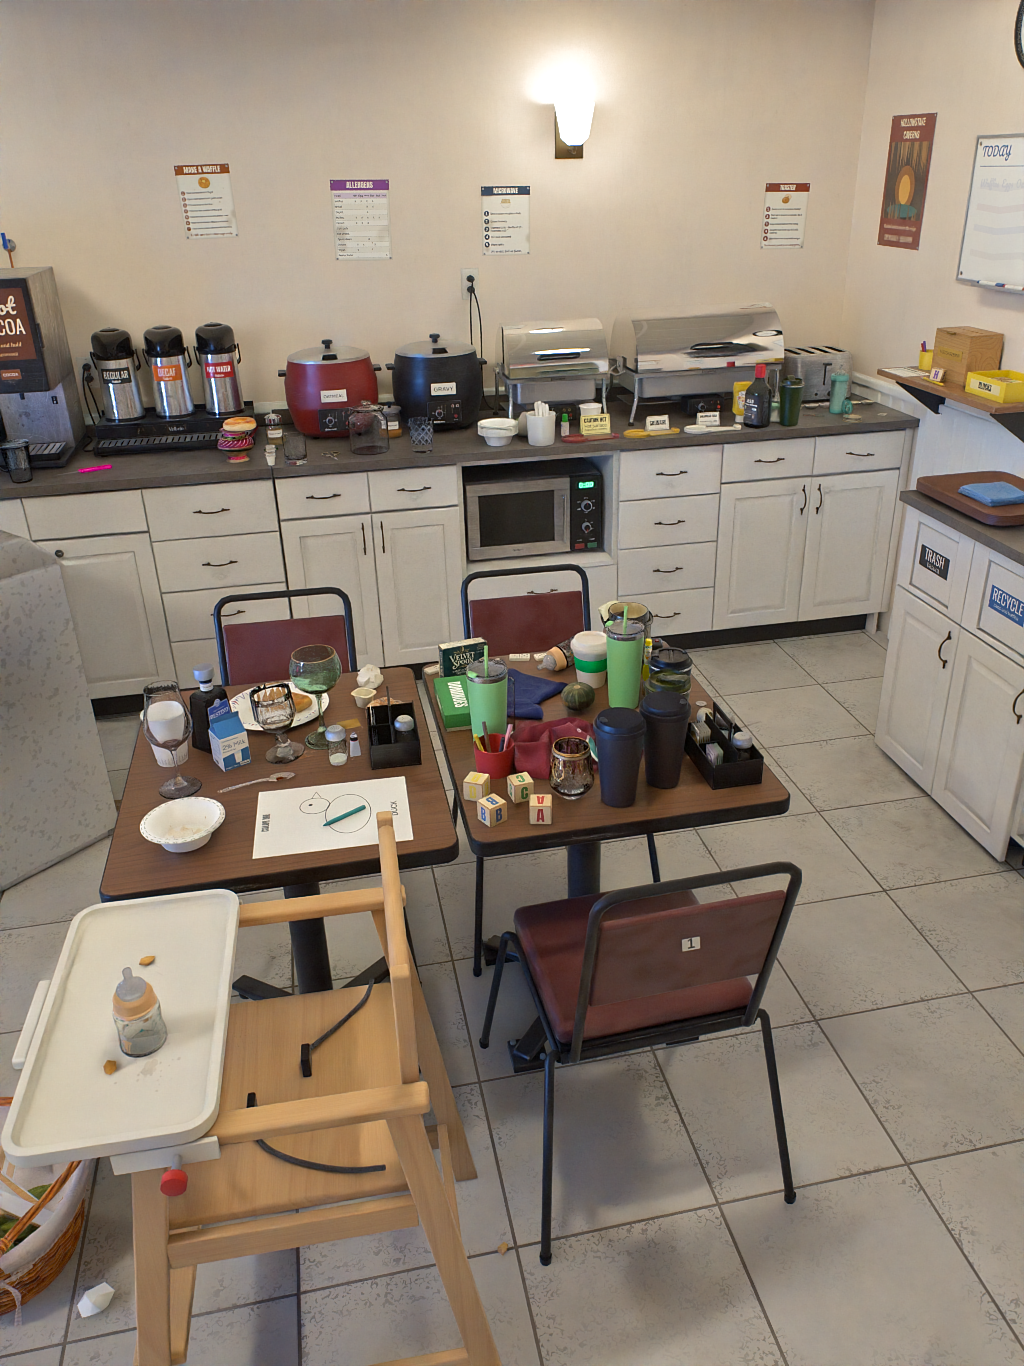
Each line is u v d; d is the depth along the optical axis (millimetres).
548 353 3826
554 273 4118
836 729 3665
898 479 4081
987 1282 1860
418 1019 1867
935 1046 2354
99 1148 1278
